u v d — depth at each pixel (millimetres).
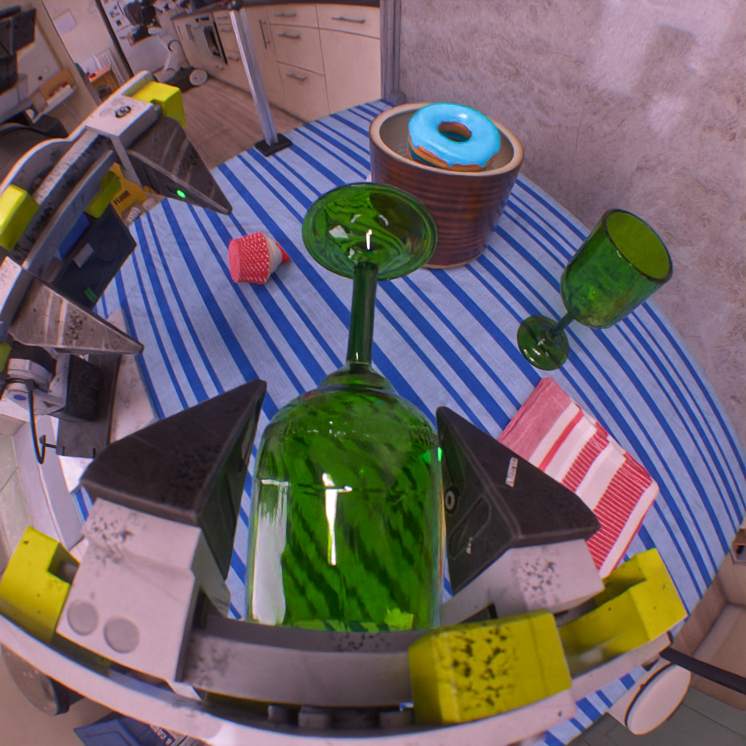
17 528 868
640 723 302
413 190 279
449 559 78
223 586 59
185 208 470
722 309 275
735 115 110
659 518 288
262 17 1028
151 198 1389
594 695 211
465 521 76
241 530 308
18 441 1024
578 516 59
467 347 369
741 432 303
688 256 293
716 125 142
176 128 98
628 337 371
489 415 343
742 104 92
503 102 392
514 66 318
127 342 102
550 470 312
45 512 915
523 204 450
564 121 332
